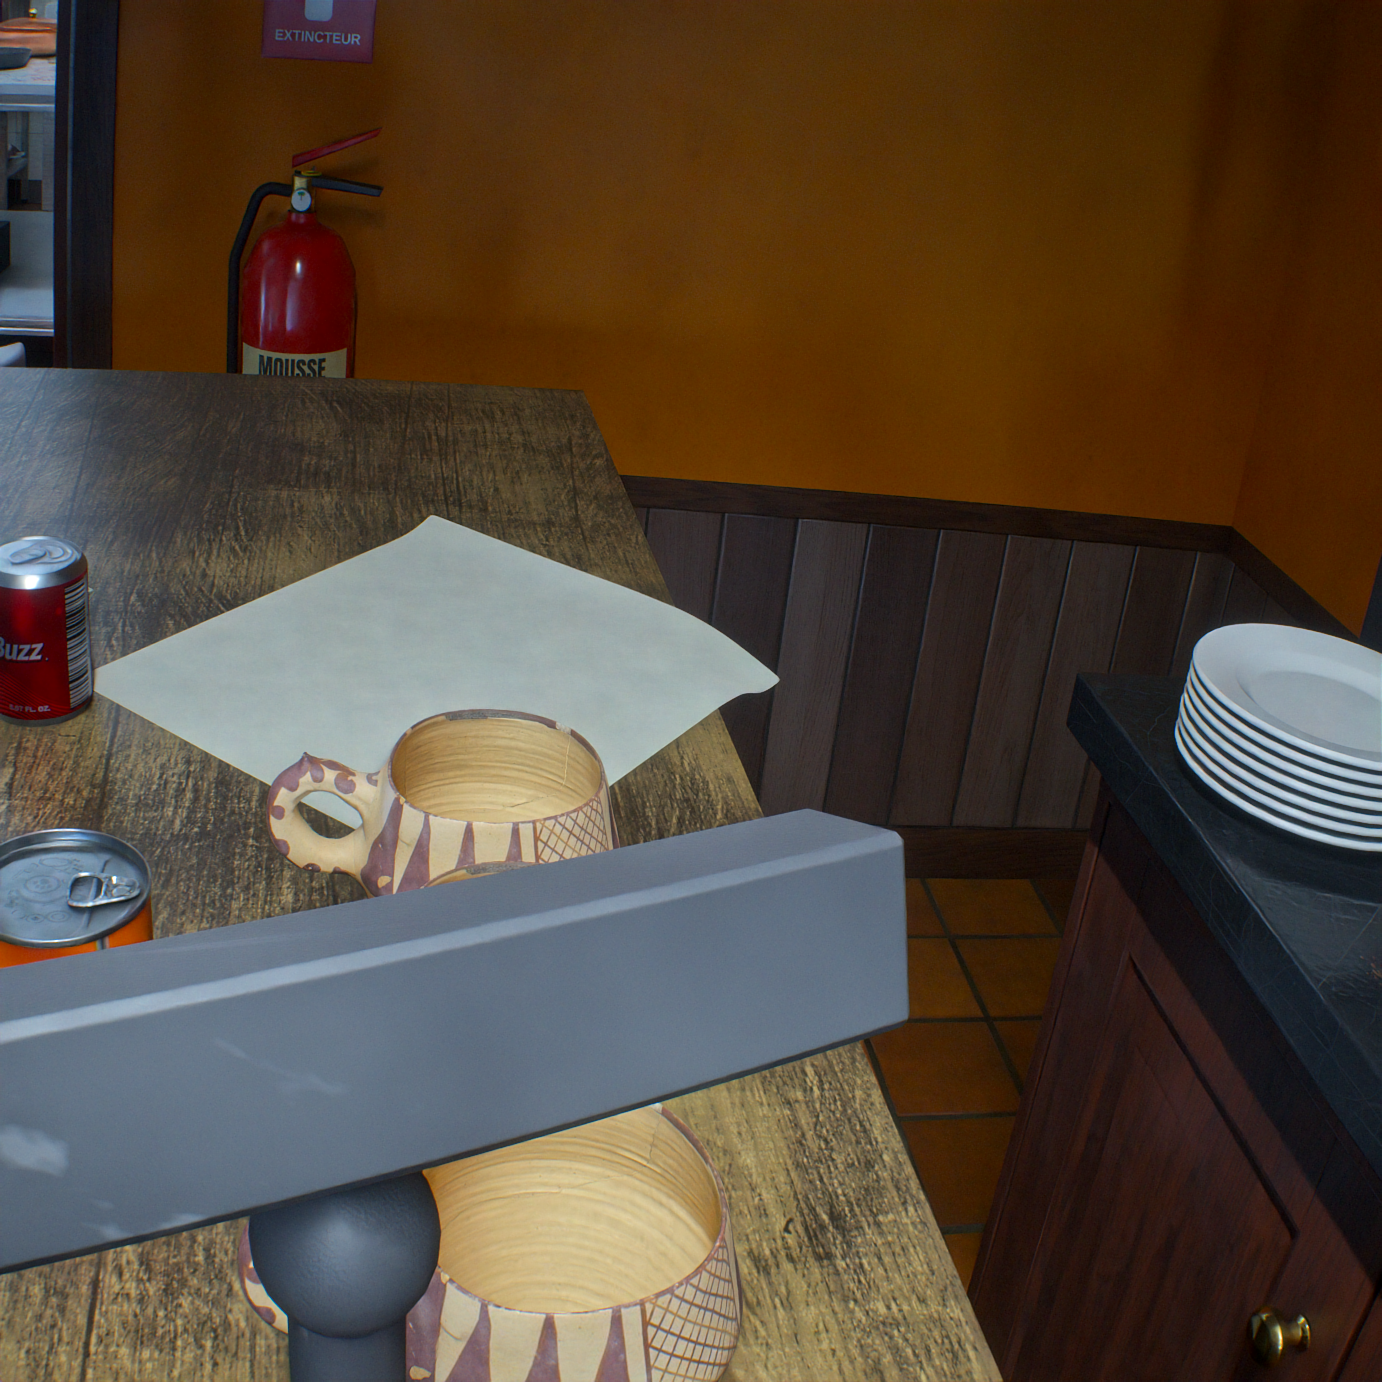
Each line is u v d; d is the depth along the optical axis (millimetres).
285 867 794
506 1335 414
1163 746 975
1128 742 980
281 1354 522
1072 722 1066
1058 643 2446
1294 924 802
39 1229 164
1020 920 2503
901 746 2477
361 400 1509
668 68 1998
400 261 2045
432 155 1994
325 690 969
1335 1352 762
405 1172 190
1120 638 2461
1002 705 2475
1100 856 1100
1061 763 2539
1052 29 2051
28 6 6269
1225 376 2306
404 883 646
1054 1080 1155
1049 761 2533
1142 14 2060
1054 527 2358
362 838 676
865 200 2113
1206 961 940
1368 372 2035
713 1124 667
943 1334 574
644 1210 526
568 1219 533
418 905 205
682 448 2218
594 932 200
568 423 1522
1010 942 2444
